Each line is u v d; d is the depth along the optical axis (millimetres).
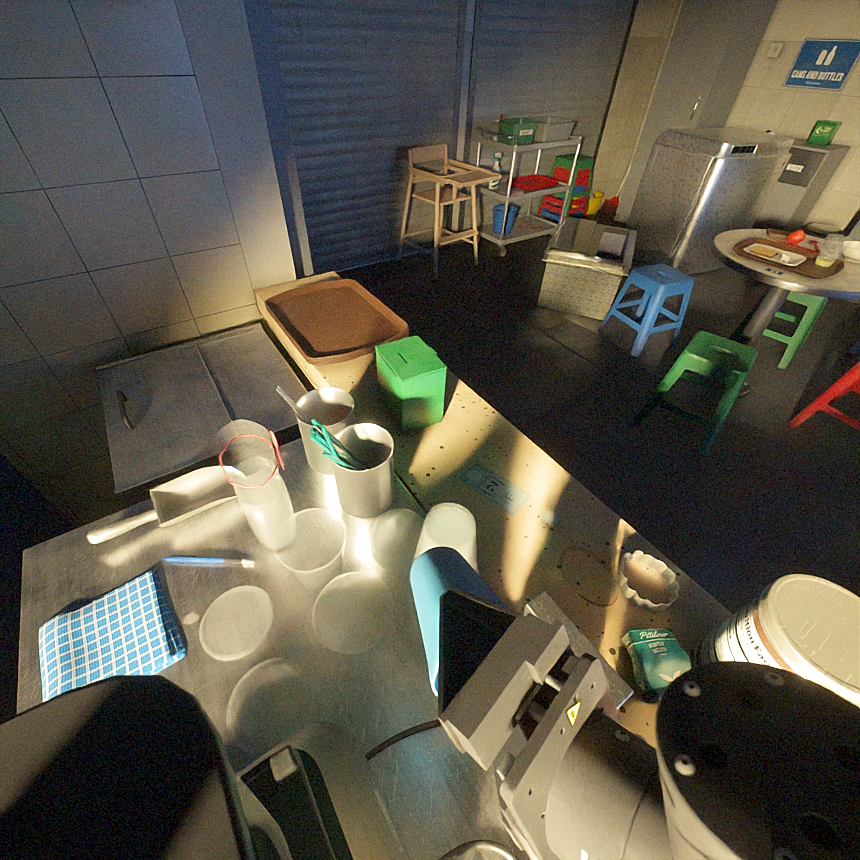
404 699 522
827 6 3114
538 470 828
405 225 3407
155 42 933
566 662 208
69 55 876
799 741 115
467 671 232
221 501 703
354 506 692
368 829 334
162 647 553
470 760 480
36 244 1017
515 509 758
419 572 338
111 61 913
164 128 1024
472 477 810
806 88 3349
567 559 688
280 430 967
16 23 816
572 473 1921
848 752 112
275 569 644
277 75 1138
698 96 3552
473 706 192
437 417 909
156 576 629
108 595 604
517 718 195
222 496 733
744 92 3672
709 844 105
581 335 2811
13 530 1645
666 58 3643
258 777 318
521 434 901
